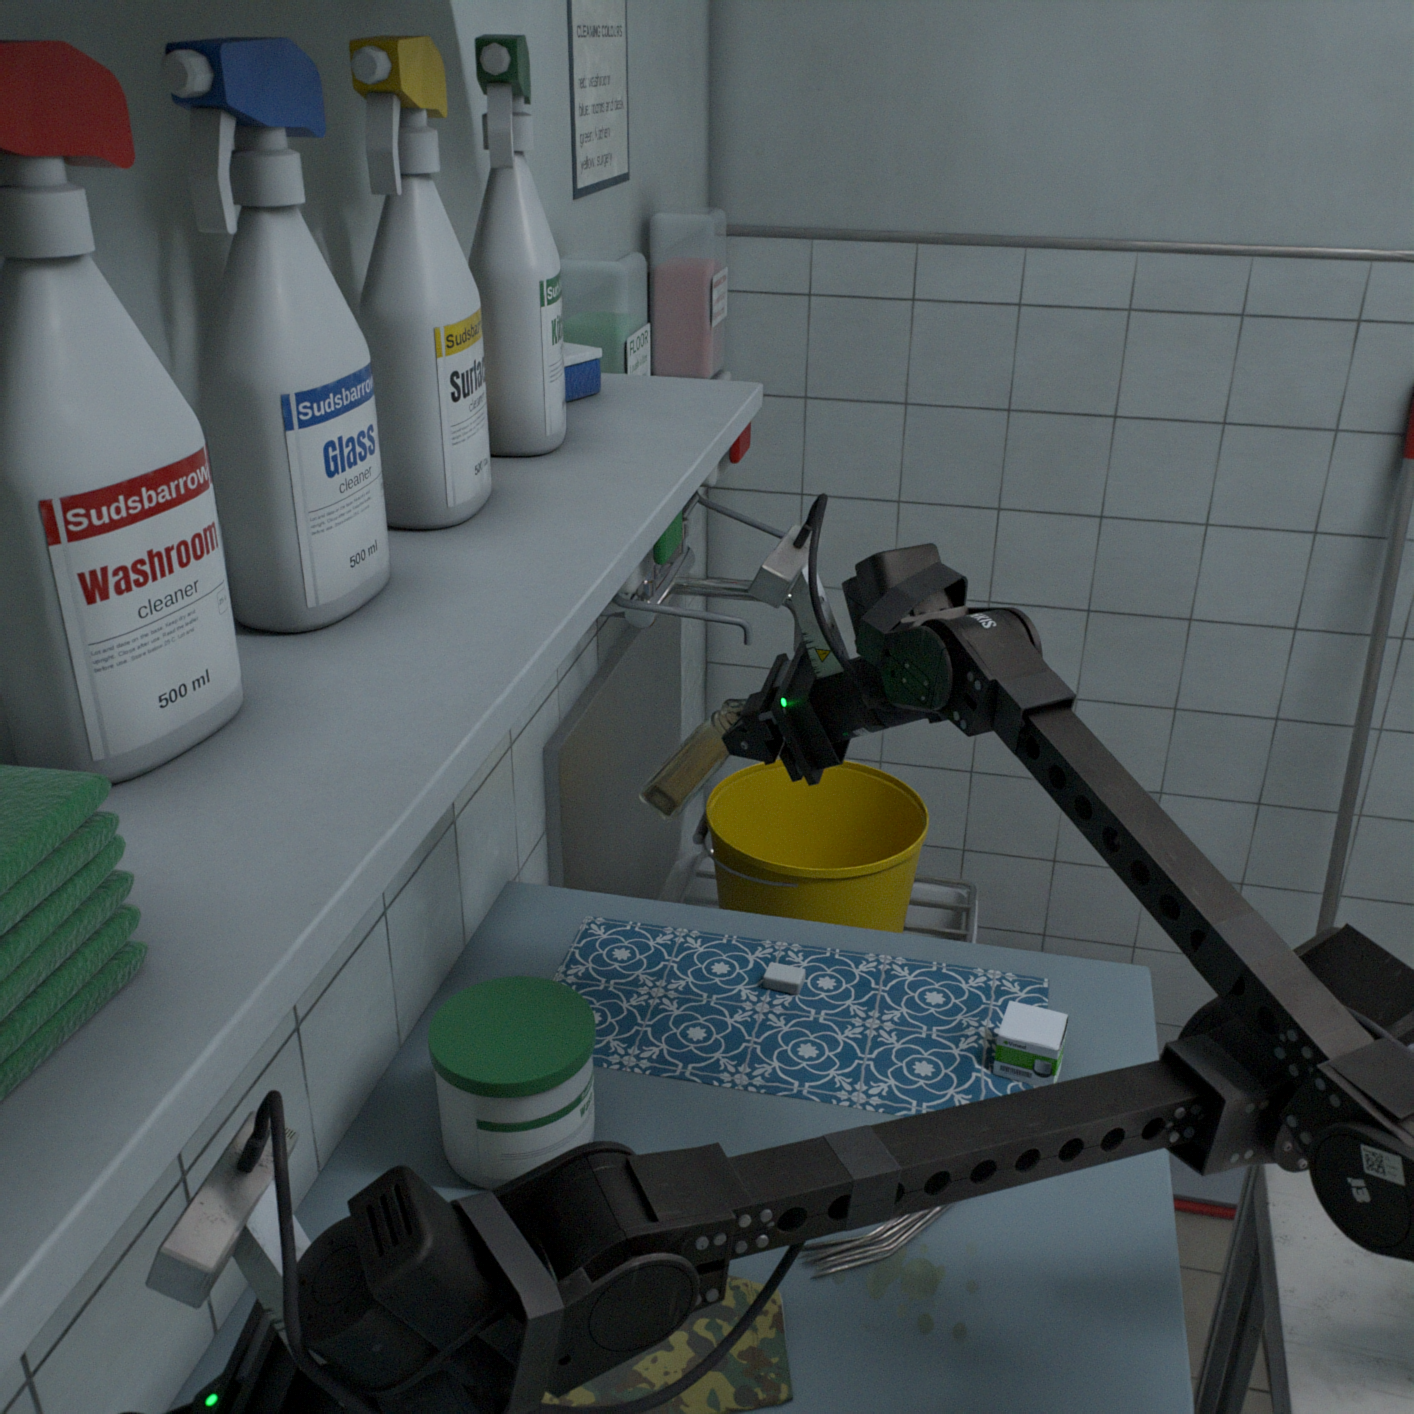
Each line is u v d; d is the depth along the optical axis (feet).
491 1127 3.349
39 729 1.687
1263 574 6.748
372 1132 3.633
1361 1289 3.677
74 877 1.300
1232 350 6.350
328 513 2.130
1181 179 6.107
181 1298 1.893
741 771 6.075
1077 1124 2.359
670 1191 2.066
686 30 5.869
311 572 2.135
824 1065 3.876
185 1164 2.875
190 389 2.622
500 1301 1.945
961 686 2.962
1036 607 7.069
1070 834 7.570
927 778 7.616
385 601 2.299
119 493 1.626
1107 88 6.021
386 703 1.954
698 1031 4.003
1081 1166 2.408
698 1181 2.099
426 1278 1.867
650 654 6.102
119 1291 2.687
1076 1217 3.393
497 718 1.965
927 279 6.511
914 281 6.527
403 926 3.868
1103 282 6.348
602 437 3.221
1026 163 6.216
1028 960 4.326
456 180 3.717
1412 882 7.253
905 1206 2.264
